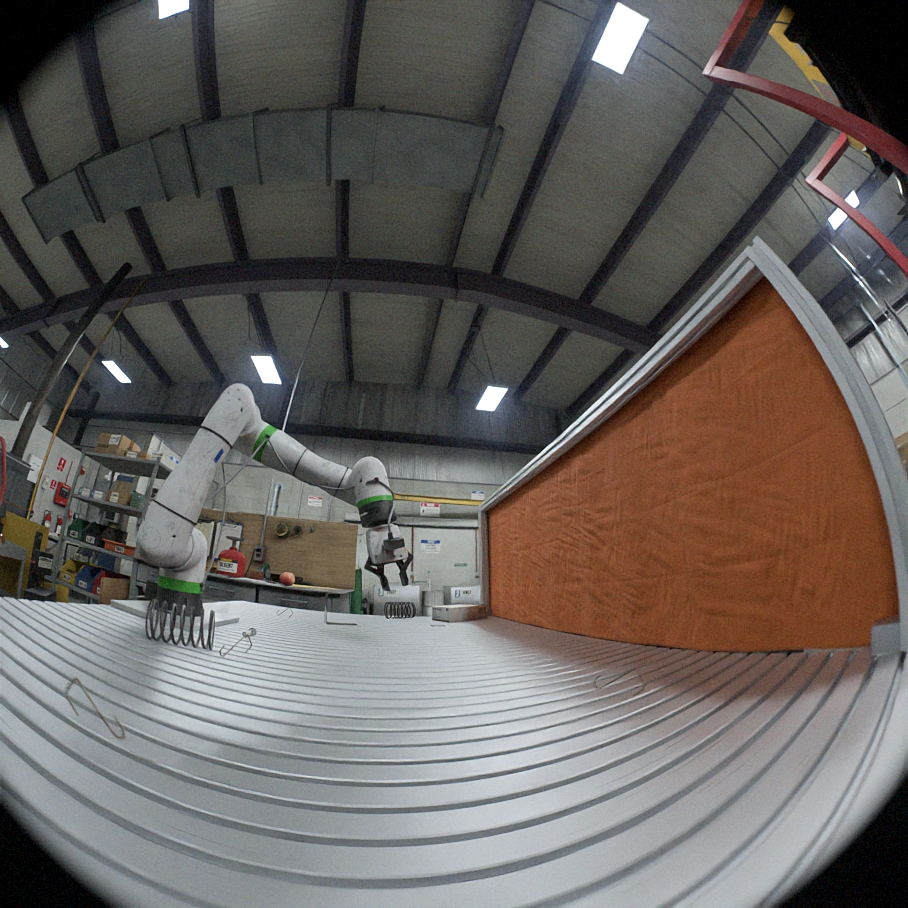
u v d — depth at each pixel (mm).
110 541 1440
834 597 182
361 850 83
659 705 247
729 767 95
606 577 708
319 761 182
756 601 310
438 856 83
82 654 188
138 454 1787
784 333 286
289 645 597
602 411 732
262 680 347
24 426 1566
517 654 615
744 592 335
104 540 1428
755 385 355
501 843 91
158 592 570
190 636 389
